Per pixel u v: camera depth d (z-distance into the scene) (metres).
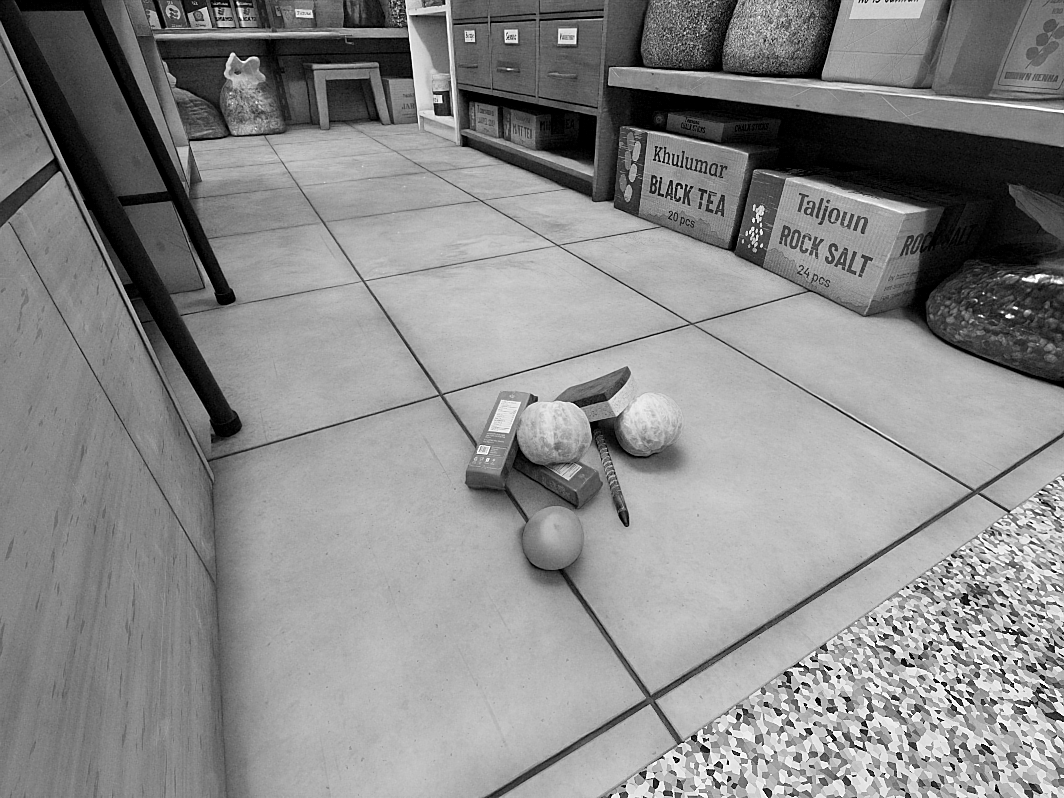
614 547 0.440
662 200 1.149
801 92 0.784
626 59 1.181
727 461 0.529
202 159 1.828
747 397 0.622
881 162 0.982
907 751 0.312
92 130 0.717
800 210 0.861
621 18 1.127
